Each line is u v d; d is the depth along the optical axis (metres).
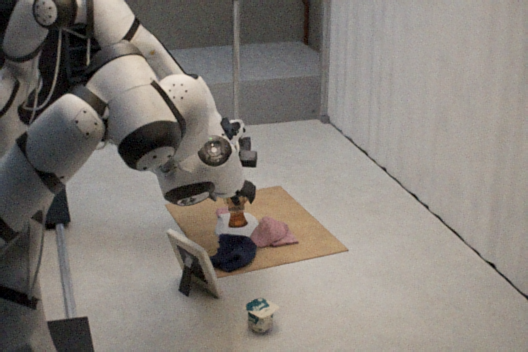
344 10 2.705
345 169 2.511
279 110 3.319
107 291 1.795
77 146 1.194
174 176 1.588
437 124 2.143
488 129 1.900
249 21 4.275
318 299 1.785
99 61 1.239
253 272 1.896
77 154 1.206
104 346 1.590
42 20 1.801
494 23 1.816
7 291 1.347
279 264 1.927
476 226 1.996
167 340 1.620
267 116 3.311
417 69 2.225
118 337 1.623
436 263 1.944
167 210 2.209
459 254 1.988
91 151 1.226
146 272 1.883
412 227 2.132
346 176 2.458
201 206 2.228
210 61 3.498
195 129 1.337
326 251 1.991
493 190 1.893
